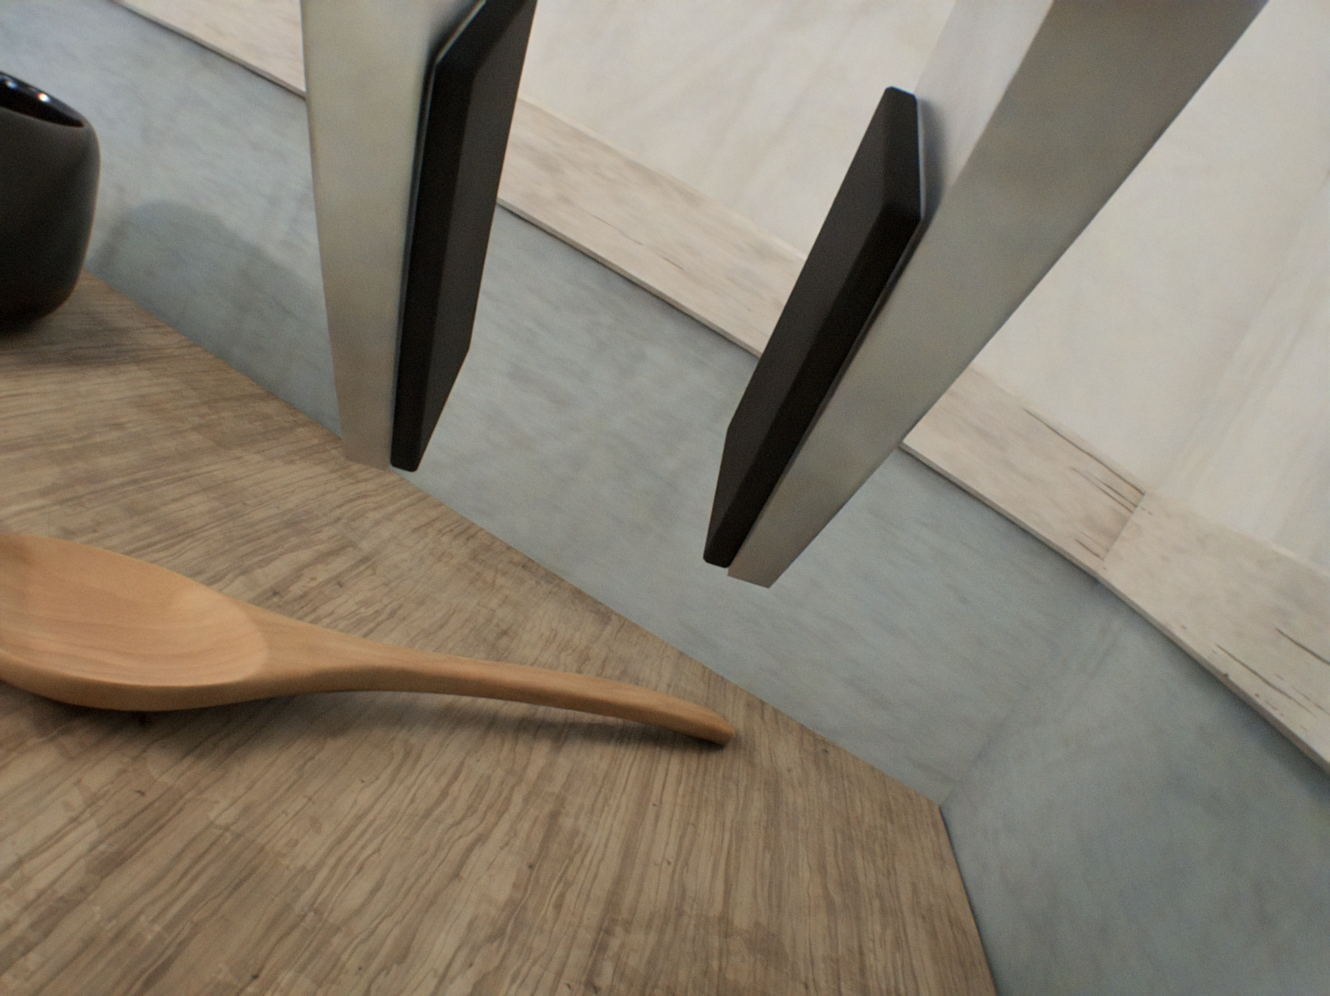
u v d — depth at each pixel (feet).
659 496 1.210
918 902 0.916
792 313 0.217
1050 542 1.151
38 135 0.795
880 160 0.171
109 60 1.190
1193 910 0.656
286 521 0.914
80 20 1.184
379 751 0.672
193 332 1.240
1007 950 0.875
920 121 0.178
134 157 1.210
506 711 0.832
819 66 1.105
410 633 0.860
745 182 1.138
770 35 1.105
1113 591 1.080
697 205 1.130
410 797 0.644
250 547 0.826
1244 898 0.608
